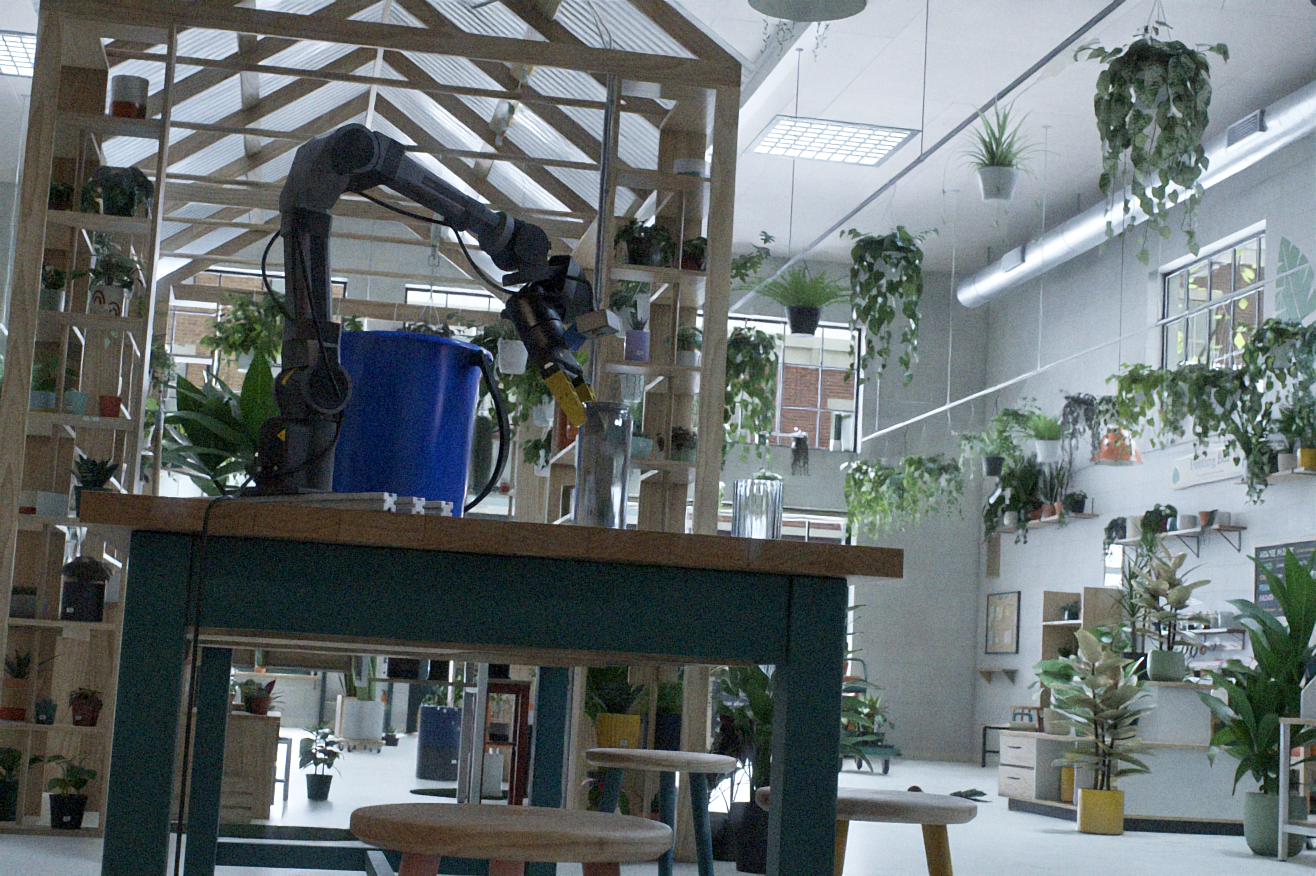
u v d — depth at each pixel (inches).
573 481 410.77
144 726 84.43
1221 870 315.58
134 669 84.61
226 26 275.28
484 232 98.50
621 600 89.13
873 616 850.38
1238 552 626.71
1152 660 429.17
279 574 86.52
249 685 332.34
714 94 289.50
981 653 850.54
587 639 88.66
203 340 462.27
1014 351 839.40
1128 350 723.28
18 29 605.93
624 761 157.05
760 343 581.02
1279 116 565.86
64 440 287.71
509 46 282.30
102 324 271.06
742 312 854.33
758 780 266.96
